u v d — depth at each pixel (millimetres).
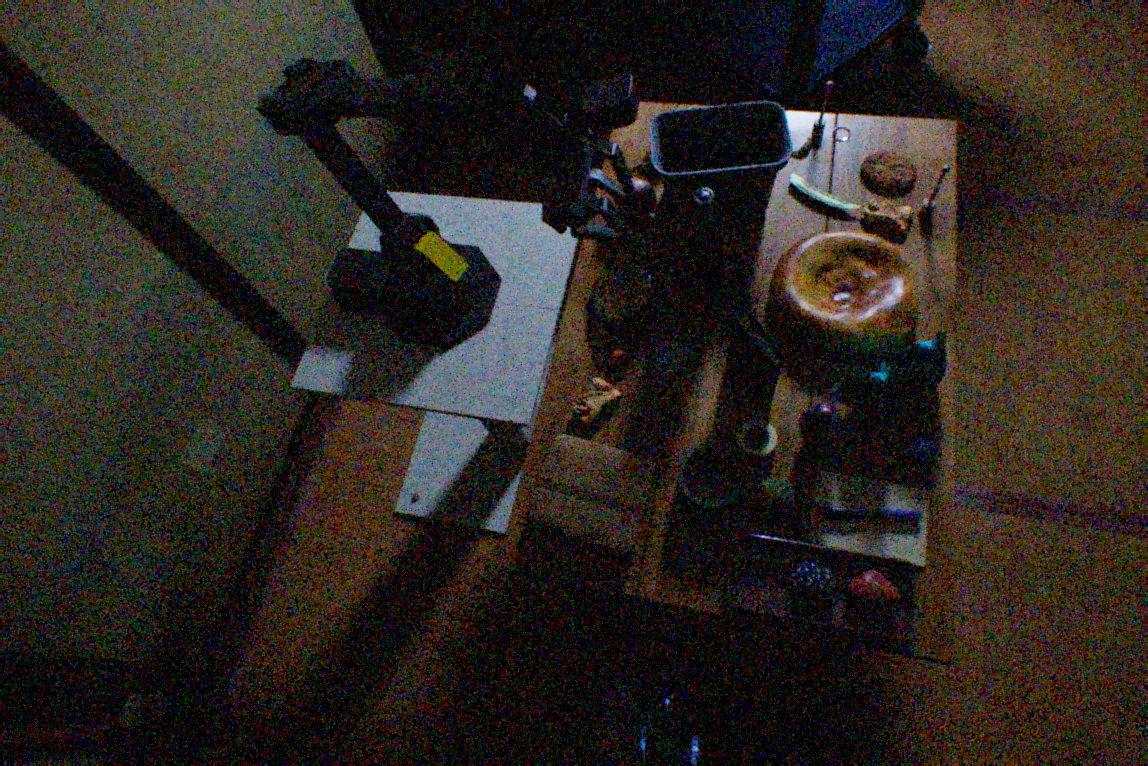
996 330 1761
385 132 2038
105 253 1243
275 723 1600
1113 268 1787
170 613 1523
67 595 1269
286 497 1844
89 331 1234
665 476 1000
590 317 1131
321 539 1778
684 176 1066
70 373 1210
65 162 1148
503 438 1741
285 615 1706
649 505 985
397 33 1978
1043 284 1796
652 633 1570
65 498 1236
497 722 1535
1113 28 2121
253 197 1540
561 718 1520
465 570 1692
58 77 1083
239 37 1431
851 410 1003
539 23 2403
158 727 1459
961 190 1952
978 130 2032
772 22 2069
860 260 1075
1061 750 1370
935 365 950
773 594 907
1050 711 1399
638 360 1085
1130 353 1687
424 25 2146
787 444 995
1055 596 1485
